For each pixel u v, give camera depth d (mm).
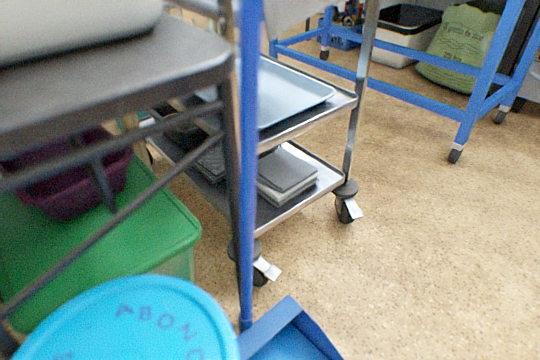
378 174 1389
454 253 1091
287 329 913
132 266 660
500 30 1111
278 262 1078
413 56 1810
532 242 1118
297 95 962
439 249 1104
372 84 1550
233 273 1051
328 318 937
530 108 1757
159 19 597
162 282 563
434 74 1930
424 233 1154
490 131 1607
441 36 1844
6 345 484
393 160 1456
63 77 423
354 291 997
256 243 962
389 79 2042
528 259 1068
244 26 347
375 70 2141
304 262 1076
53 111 363
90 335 506
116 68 441
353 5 2688
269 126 849
